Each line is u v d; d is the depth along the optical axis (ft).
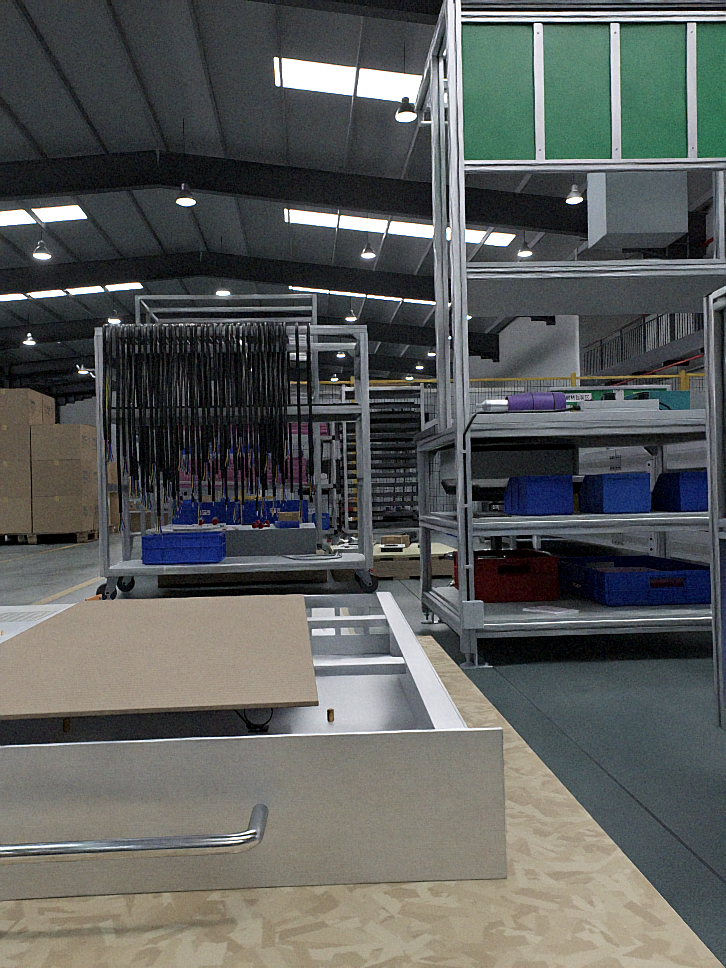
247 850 1.447
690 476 8.423
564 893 1.537
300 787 1.585
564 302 8.795
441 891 1.552
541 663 8.047
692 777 4.876
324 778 1.586
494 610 8.519
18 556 25.054
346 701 2.921
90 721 2.758
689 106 8.095
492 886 1.567
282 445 13.357
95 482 33.474
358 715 2.736
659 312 9.152
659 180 9.779
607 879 1.588
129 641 2.596
